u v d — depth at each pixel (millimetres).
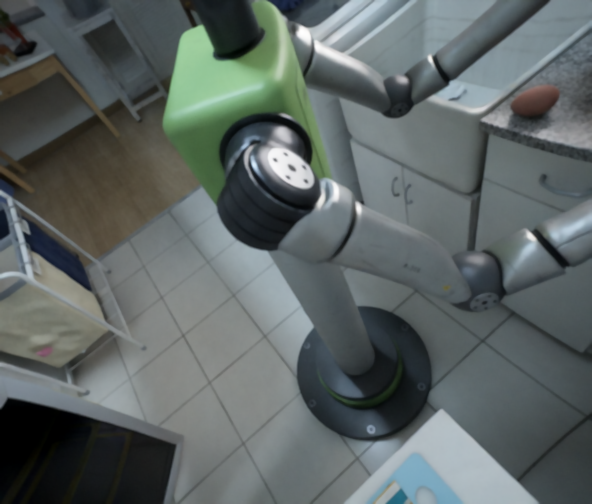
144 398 1806
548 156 880
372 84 812
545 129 850
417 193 1428
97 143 3591
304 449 1447
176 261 2293
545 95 836
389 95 848
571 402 1287
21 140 3611
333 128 1560
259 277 2009
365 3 1369
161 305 2120
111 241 2622
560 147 820
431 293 545
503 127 893
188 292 2112
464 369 1429
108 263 2491
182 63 550
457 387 1402
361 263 484
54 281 1675
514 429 1283
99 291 2357
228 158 460
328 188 452
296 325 1766
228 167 460
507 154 961
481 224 1227
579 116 841
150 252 2421
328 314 1013
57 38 3386
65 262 1984
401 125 1213
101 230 2738
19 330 1576
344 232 440
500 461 1249
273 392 1615
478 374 1405
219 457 1533
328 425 1423
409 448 713
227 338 1850
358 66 794
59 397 1097
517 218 1080
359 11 1375
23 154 3674
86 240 2724
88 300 1857
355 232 456
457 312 1562
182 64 548
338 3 1658
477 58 784
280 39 495
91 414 1188
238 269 2092
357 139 1529
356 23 1359
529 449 1248
